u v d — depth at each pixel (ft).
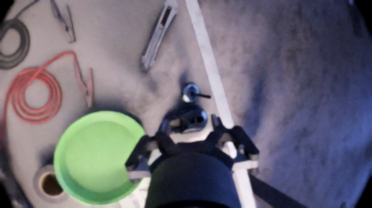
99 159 0.830
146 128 0.971
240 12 4.499
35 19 0.789
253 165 0.541
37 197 0.803
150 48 0.943
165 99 1.000
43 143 0.817
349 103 6.068
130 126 0.911
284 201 2.772
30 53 0.790
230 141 0.702
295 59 5.100
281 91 4.938
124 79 0.933
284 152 5.023
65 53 0.825
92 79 0.871
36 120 0.807
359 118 6.368
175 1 0.964
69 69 0.851
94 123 0.837
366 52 6.643
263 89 4.742
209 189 0.344
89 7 0.870
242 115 4.555
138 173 0.567
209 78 1.078
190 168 0.396
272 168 4.900
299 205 2.534
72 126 0.727
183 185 0.352
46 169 0.718
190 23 1.036
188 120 0.969
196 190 0.338
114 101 0.920
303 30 5.216
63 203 0.845
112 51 0.912
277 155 4.942
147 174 0.564
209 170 0.397
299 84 5.159
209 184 0.357
